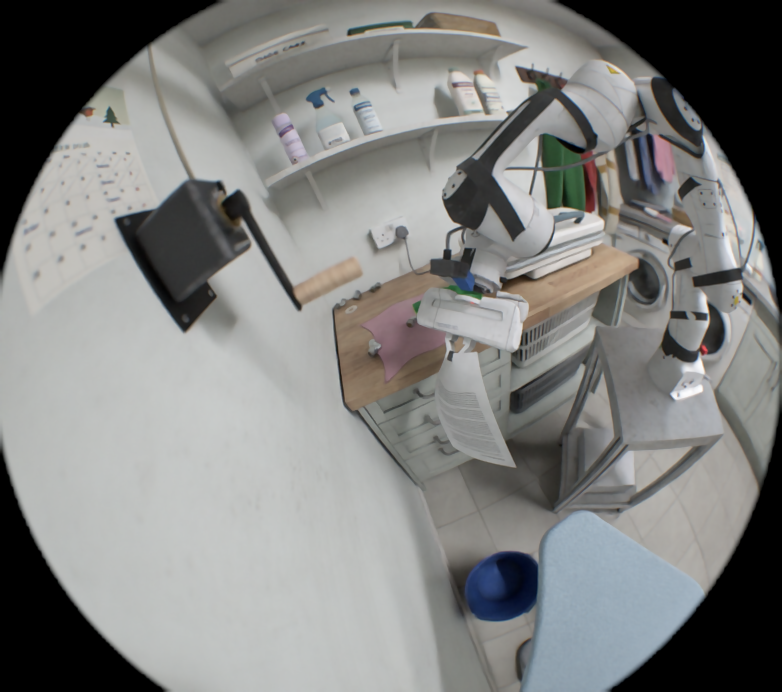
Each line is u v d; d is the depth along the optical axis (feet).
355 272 0.721
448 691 0.438
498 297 1.183
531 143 2.298
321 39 0.732
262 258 1.453
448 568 2.545
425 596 1.326
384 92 1.710
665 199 2.026
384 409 2.281
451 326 1.327
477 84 1.455
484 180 0.733
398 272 3.304
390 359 2.065
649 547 1.255
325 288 0.729
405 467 3.046
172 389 0.460
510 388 2.793
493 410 2.799
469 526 3.082
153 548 0.203
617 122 0.290
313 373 1.609
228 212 0.503
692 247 0.487
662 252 2.281
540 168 0.828
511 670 0.946
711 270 0.351
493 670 1.065
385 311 2.698
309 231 2.681
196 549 0.300
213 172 0.954
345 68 1.354
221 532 0.397
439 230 3.045
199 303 0.664
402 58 1.331
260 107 1.484
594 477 1.546
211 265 0.512
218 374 0.679
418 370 1.870
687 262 0.580
